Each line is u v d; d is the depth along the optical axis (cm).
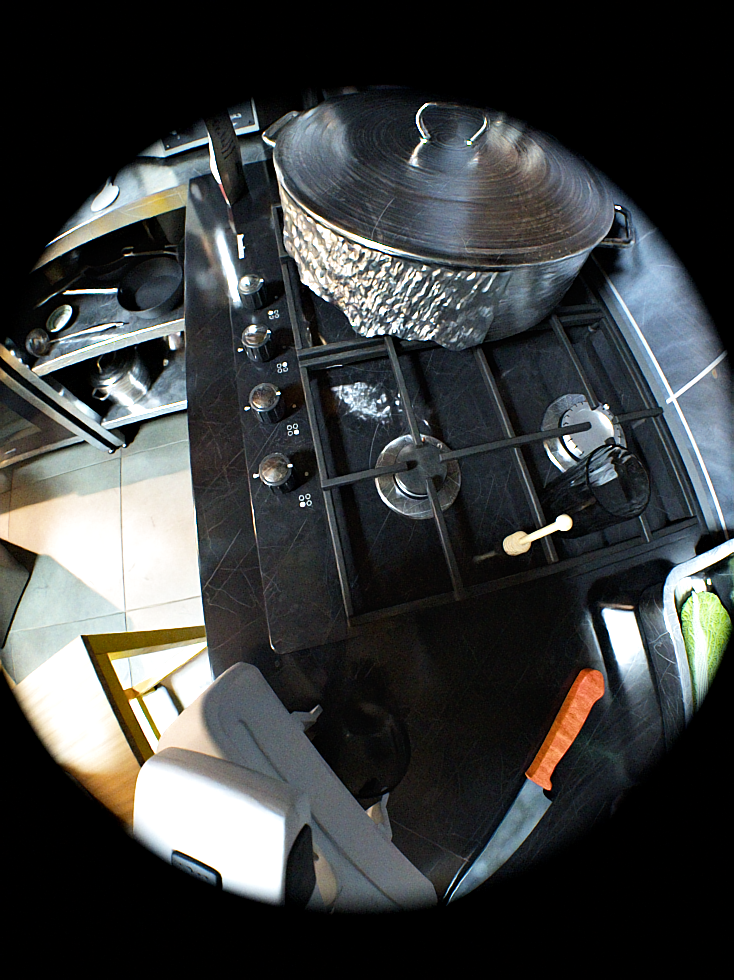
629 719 31.7
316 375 41.9
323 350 39.8
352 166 31.1
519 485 38.0
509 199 29.7
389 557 35.9
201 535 37.4
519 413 40.5
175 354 126.3
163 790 10.3
